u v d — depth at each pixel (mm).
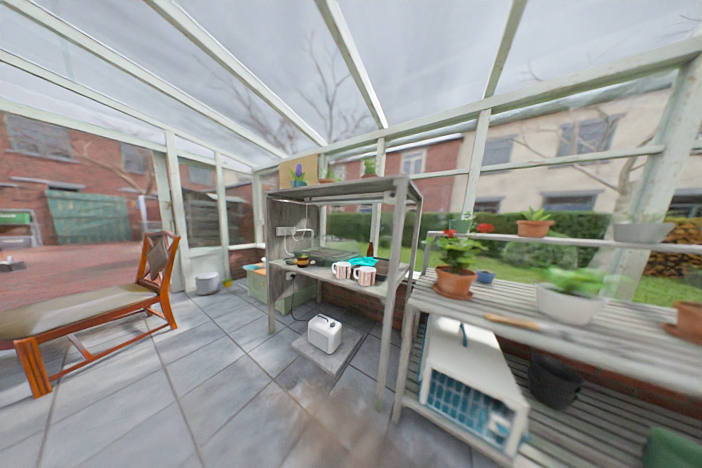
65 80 1050
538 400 632
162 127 1422
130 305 941
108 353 876
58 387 752
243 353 972
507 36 595
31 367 684
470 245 582
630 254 660
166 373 835
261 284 1455
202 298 1603
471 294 623
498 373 533
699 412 608
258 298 1572
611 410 608
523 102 790
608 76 641
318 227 1463
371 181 589
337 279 768
